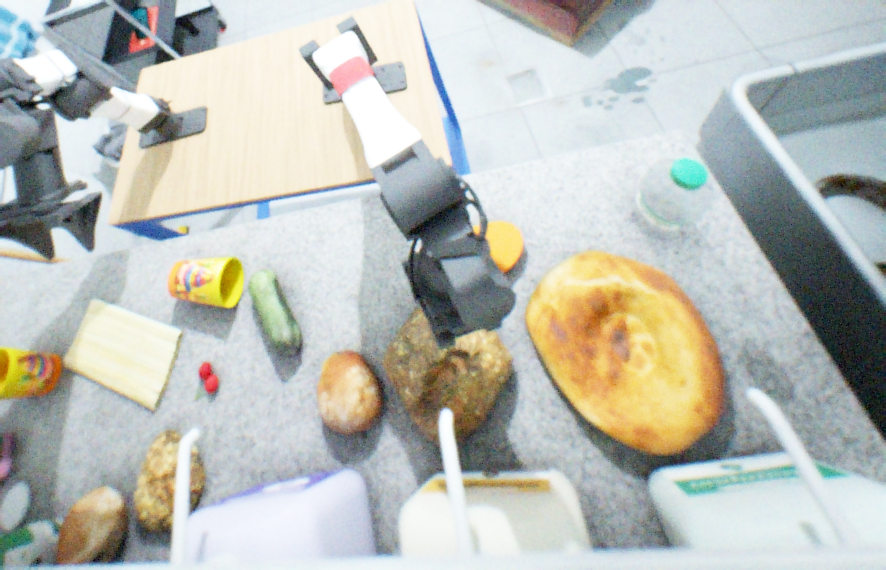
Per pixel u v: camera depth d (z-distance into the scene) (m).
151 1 2.241
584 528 0.464
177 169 1.110
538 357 0.670
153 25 2.124
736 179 0.834
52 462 0.826
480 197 0.820
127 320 0.918
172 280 0.873
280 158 1.025
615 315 0.652
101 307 0.952
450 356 0.643
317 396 0.708
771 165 0.719
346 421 0.667
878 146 0.915
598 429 0.607
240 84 1.192
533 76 1.813
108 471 0.786
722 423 0.572
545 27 1.865
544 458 0.610
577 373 0.621
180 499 0.462
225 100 1.180
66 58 0.820
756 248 0.652
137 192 1.114
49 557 0.714
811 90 0.821
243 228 0.950
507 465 0.619
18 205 0.563
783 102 0.851
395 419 0.688
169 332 0.871
